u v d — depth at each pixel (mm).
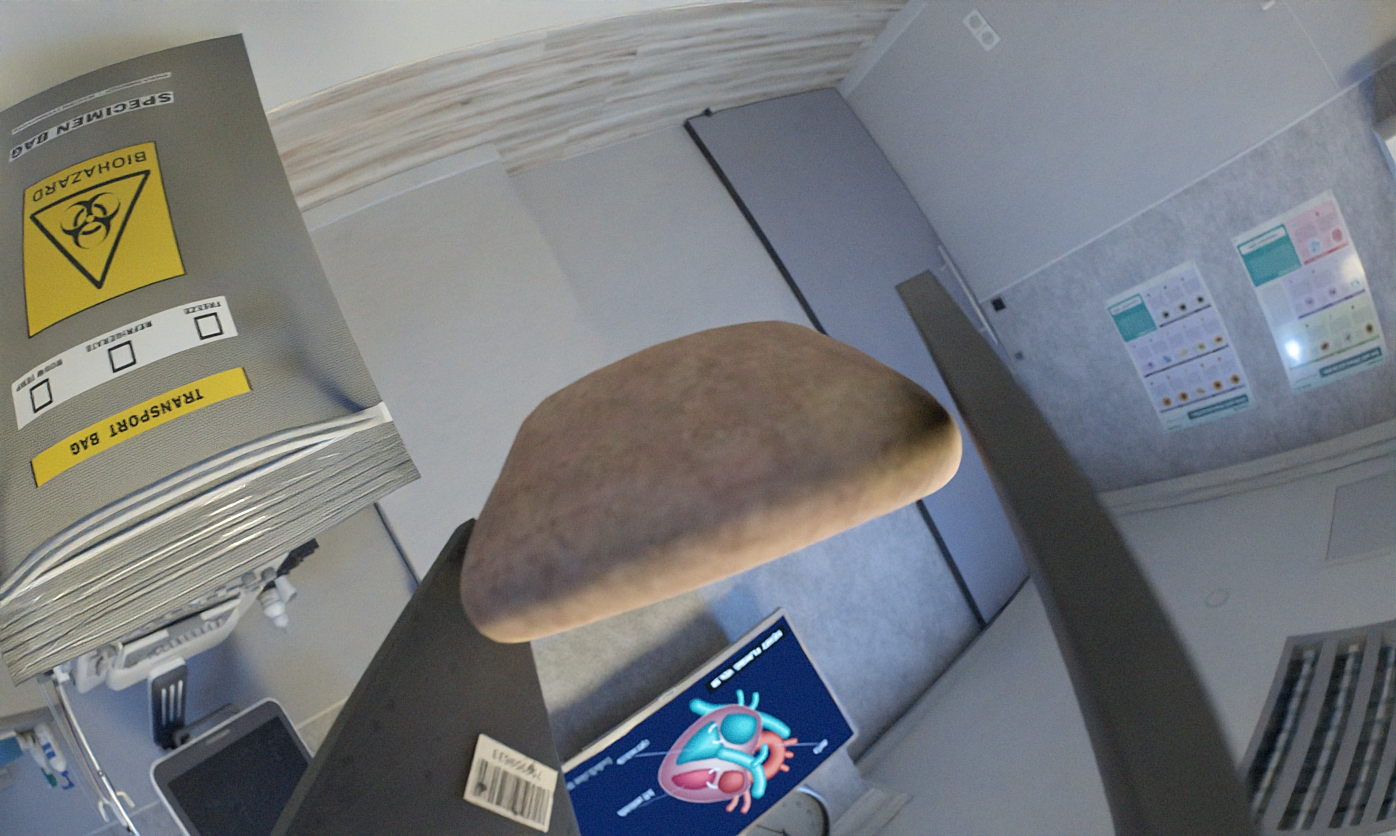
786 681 1441
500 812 70
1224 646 1214
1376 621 755
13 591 91
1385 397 1114
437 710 71
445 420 1465
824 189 2363
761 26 1832
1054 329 2310
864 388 59
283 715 1090
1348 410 1281
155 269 136
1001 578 2195
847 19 2033
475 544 64
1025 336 2452
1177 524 1905
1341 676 771
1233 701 1027
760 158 2286
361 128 1306
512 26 293
